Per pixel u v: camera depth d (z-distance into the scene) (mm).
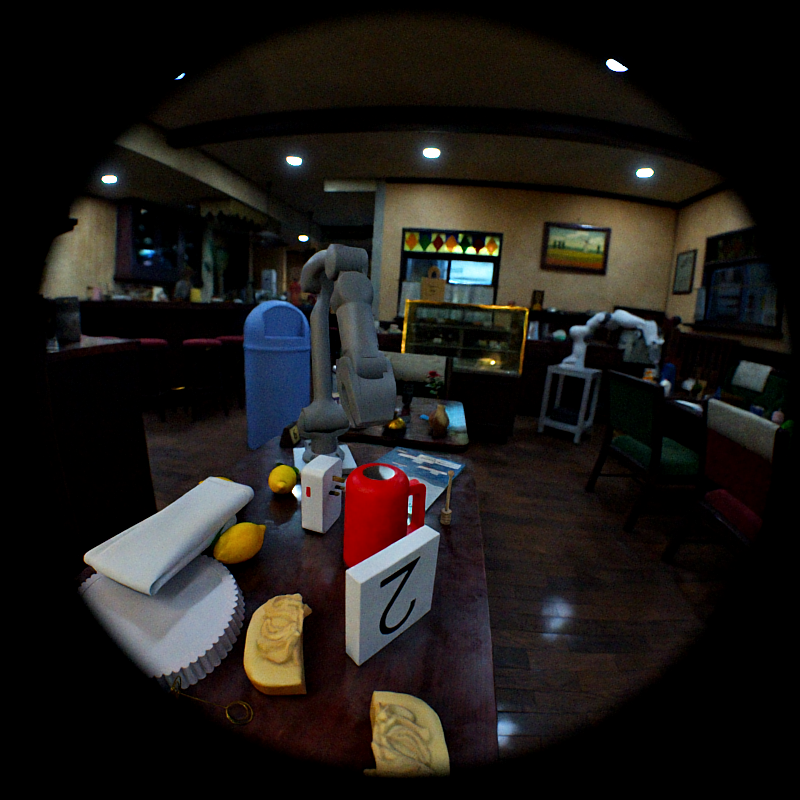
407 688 332
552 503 1961
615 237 3664
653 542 1594
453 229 3889
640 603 1199
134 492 1379
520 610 1182
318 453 823
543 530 1691
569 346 3533
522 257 3857
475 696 325
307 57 1780
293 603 373
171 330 3028
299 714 291
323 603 440
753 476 1010
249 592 442
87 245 3303
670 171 2725
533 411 3801
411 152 3139
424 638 399
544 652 1005
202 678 307
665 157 2495
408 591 392
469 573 519
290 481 685
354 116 2413
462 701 320
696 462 1641
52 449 958
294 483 697
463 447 1066
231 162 3441
